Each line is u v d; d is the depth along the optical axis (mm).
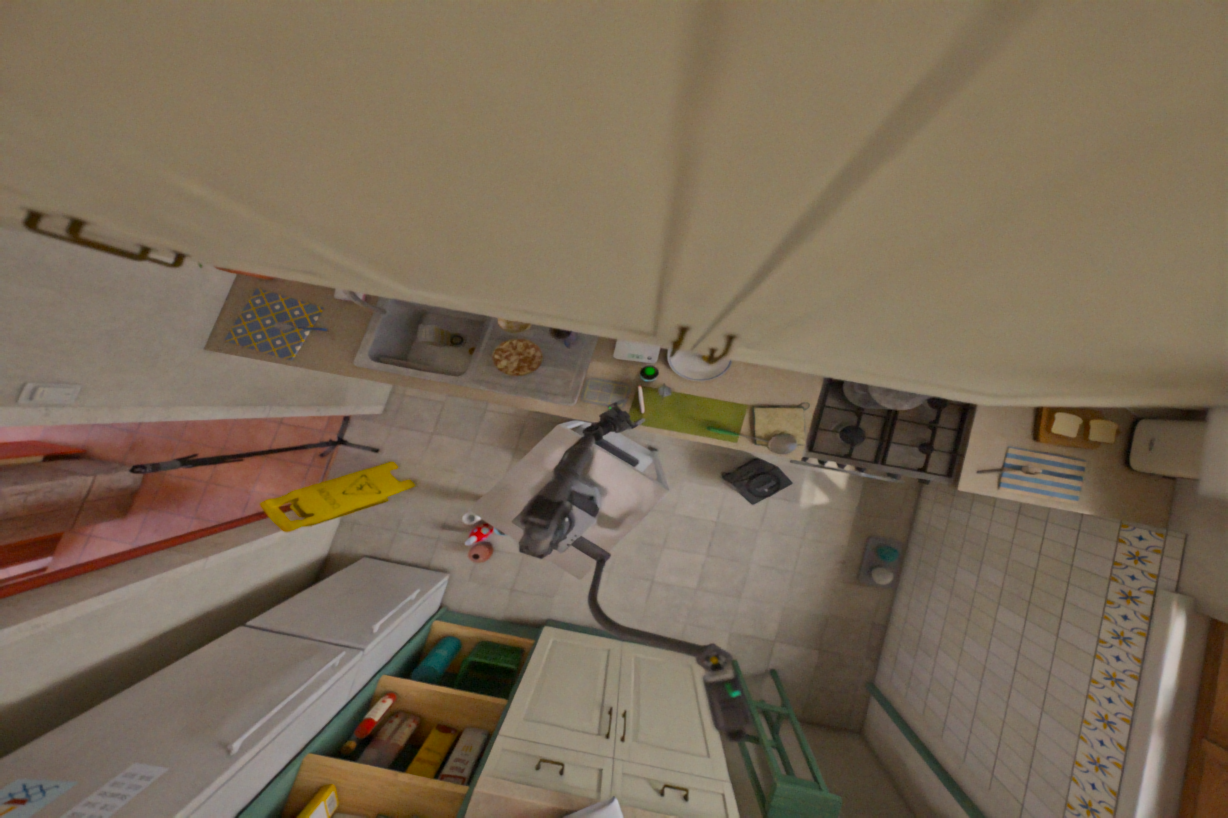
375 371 1113
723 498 1949
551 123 132
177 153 211
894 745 1651
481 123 139
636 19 93
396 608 1489
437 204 215
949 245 168
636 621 1892
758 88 103
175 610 1284
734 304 303
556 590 1908
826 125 111
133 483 1941
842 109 105
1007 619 1375
